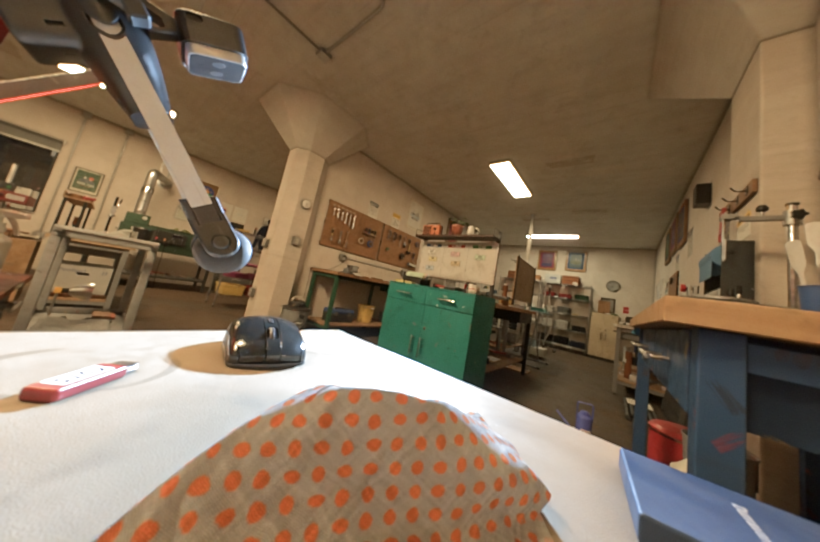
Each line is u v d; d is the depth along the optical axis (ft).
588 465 0.584
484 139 11.001
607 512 0.447
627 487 0.482
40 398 0.455
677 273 12.234
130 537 0.235
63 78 2.632
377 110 10.427
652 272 20.758
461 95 8.861
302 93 10.054
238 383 0.662
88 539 0.268
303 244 11.322
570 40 6.473
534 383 10.077
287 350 0.835
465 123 10.226
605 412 8.230
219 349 0.874
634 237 19.166
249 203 22.306
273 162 17.716
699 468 1.103
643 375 4.058
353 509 0.310
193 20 0.683
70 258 15.247
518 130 10.063
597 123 8.978
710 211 8.344
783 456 3.344
